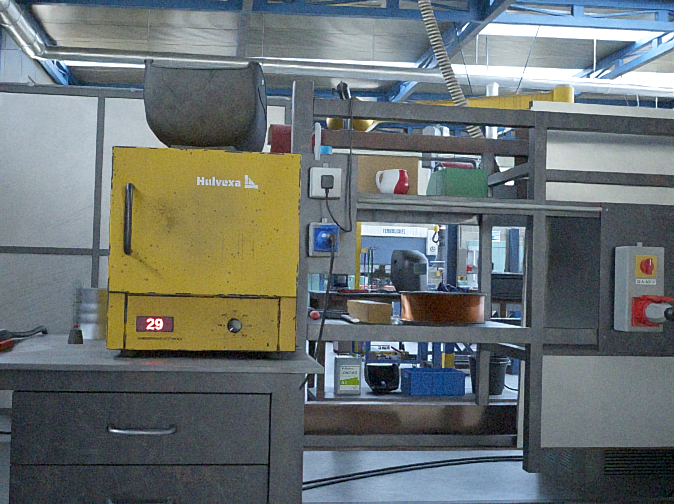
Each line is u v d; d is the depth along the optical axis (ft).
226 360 5.367
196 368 5.022
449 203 8.676
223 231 5.374
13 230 16.876
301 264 8.472
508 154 10.741
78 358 5.235
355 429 10.545
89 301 6.699
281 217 5.428
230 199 5.385
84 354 5.491
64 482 5.037
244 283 5.384
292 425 5.224
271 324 5.483
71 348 5.878
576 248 9.927
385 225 70.105
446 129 35.620
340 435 10.423
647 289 8.688
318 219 8.508
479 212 8.776
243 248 5.389
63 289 16.984
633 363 10.096
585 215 8.939
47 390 5.025
